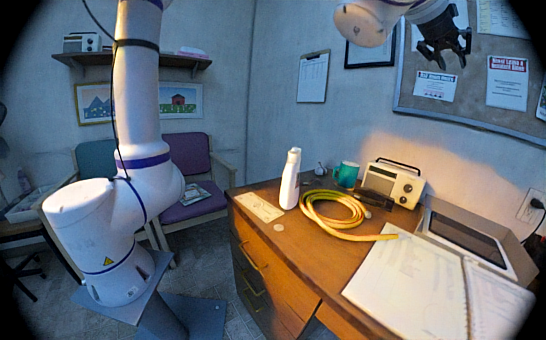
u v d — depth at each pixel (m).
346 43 0.605
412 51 0.407
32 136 0.431
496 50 0.183
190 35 0.911
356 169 0.556
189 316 0.605
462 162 0.364
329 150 0.835
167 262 0.386
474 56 0.247
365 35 0.184
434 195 0.458
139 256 0.311
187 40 0.916
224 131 1.396
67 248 0.163
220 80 1.204
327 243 0.310
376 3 0.125
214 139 1.360
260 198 0.473
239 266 0.554
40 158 0.499
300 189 0.559
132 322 0.207
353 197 0.496
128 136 0.296
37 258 0.463
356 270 0.240
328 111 0.793
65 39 0.342
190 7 0.810
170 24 0.790
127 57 0.233
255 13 1.112
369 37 0.183
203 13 0.886
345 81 0.678
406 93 0.474
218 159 1.094
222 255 1.056
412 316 0.140
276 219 0.382
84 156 0.673
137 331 0.450
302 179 0.654
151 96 0.310
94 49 0.476
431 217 0.376
